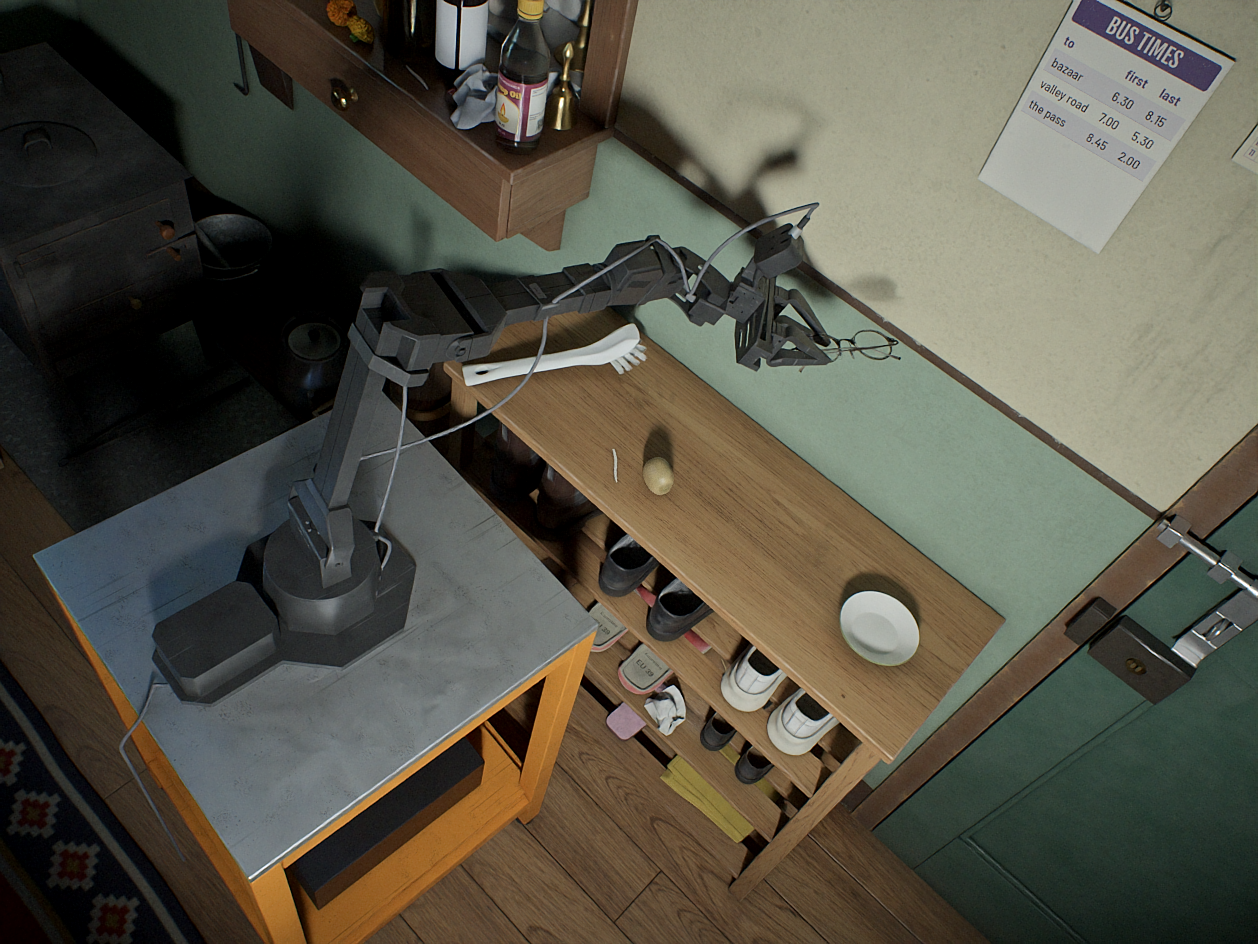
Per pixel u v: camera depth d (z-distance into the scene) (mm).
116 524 1207
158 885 1615
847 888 1810
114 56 2453
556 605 1240
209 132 2306
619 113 1381
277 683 1120
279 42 1536
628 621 1527
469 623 1205
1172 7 867
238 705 1097
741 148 1266
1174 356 1022
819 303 1308
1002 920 1726
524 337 1535
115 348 2058
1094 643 1259
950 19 1003
